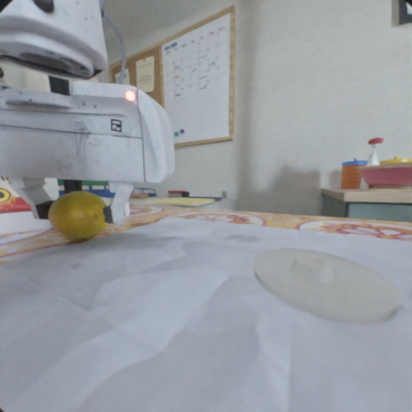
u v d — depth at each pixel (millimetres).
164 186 1200
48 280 108
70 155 153
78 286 101
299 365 57
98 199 184
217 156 999
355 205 400
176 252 151
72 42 133
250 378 53
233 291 95
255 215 326
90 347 64
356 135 718
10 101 134
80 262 132
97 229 182
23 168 159
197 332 69
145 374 54
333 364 57
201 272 116
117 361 58
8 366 58
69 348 63
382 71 665
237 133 931
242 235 199
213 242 176
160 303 86
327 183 782
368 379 53
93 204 177
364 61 682
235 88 906
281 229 224
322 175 786
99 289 98
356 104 707
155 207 449
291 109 807
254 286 100
